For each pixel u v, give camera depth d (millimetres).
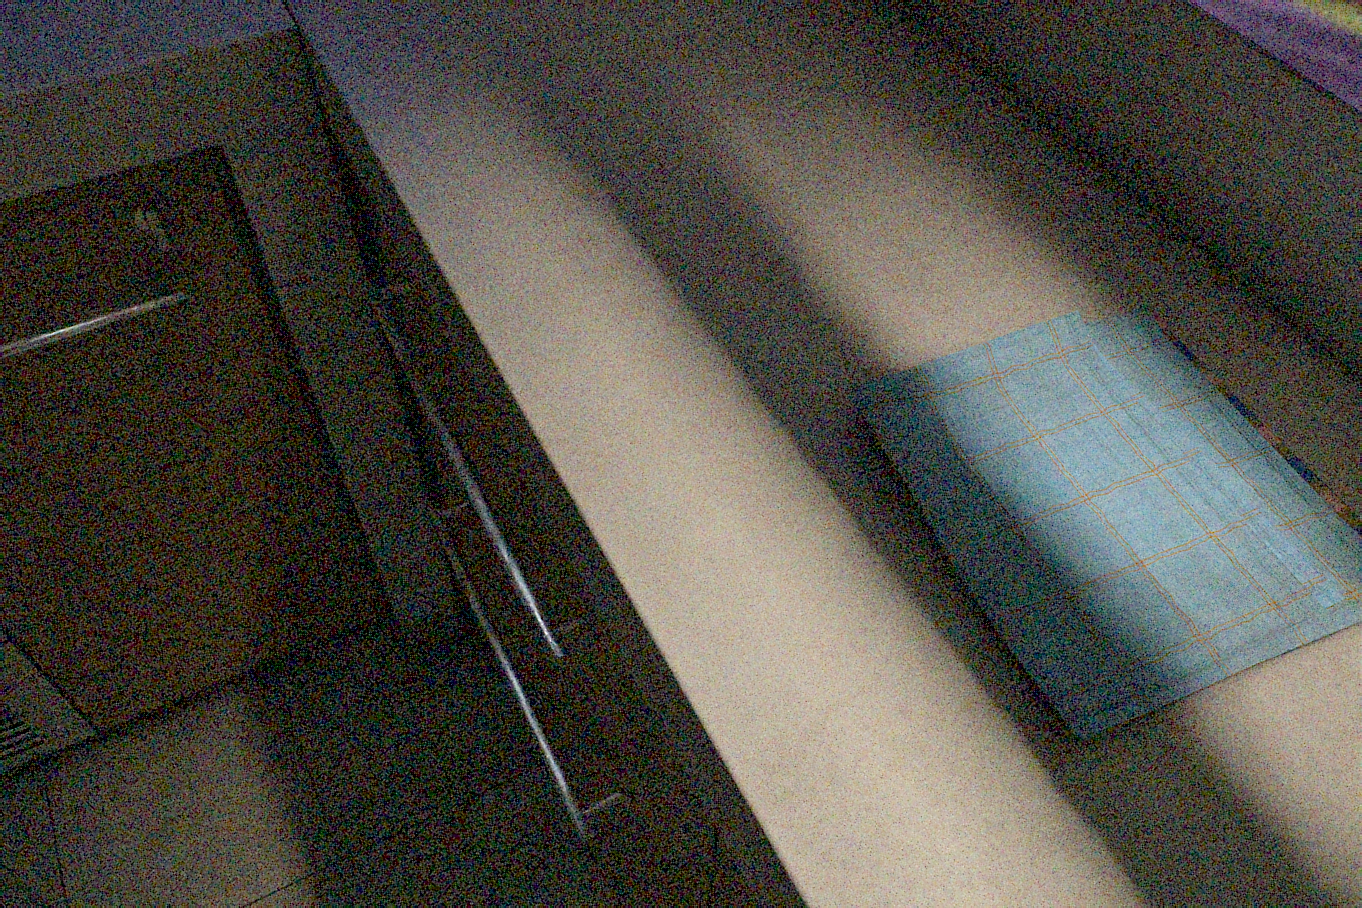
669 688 503
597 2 836
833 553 526
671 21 820
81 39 796
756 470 557
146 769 1411
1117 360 599
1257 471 554
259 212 906
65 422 997
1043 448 557
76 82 767
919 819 446
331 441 1135
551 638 631
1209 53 612
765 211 684
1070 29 697
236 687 1484
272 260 944
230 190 935
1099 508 534
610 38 805
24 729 1274
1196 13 610
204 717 1456
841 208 687
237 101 831
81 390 981
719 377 596
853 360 605
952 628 501
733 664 489
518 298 633
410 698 1477
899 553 526
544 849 1353
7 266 868
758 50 797
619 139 729
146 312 908
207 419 1072
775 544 529
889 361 605
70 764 1414
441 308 695
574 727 969
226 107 830
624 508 541
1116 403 576
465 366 694
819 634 499
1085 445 558
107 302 932
